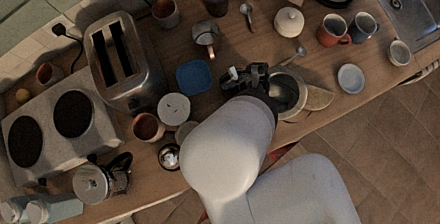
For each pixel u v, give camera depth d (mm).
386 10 852
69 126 754
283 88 517
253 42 856
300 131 803
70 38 837
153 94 723
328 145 1667
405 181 1586
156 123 827
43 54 827
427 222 1512
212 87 838
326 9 865
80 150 751
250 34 861
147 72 658
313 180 220
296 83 525
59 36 792
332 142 1667
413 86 1694
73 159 750
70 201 716
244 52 852
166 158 762
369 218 1563
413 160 1606
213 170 235
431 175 1574
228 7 881
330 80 823
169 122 696
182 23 880
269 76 474
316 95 787
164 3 845
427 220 1515
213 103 830
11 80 840
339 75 811
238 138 230
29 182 754
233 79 737
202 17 880
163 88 766
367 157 1635
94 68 668
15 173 749
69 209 709
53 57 879
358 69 811
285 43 850
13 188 753
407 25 1019
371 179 1609
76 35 840
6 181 731
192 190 1666
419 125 1644
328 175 223
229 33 865
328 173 224
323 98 785
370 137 1656
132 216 1651
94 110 768
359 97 809
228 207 248
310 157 241
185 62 856
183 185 794
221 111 282
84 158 777
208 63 852
